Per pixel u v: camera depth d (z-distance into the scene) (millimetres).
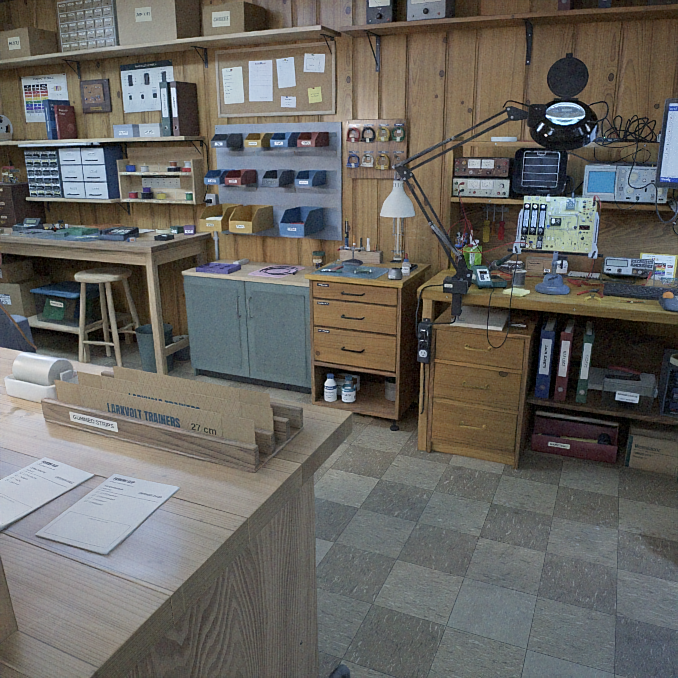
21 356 1095
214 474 838
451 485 2464
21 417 1013
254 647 906
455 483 2478
